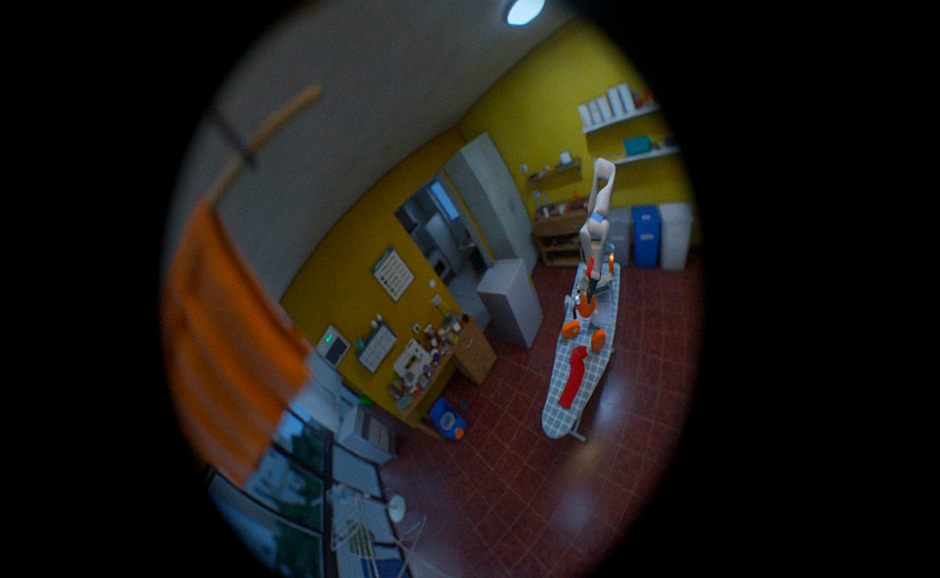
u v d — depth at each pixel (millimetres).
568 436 1001
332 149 673
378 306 1967
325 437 1886
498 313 1944
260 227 531
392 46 345
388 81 533
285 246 914
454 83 938
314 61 209
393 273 2010
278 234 737
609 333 625
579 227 1556
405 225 4274
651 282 881
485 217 2325
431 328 2105
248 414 131
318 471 1295
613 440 654
